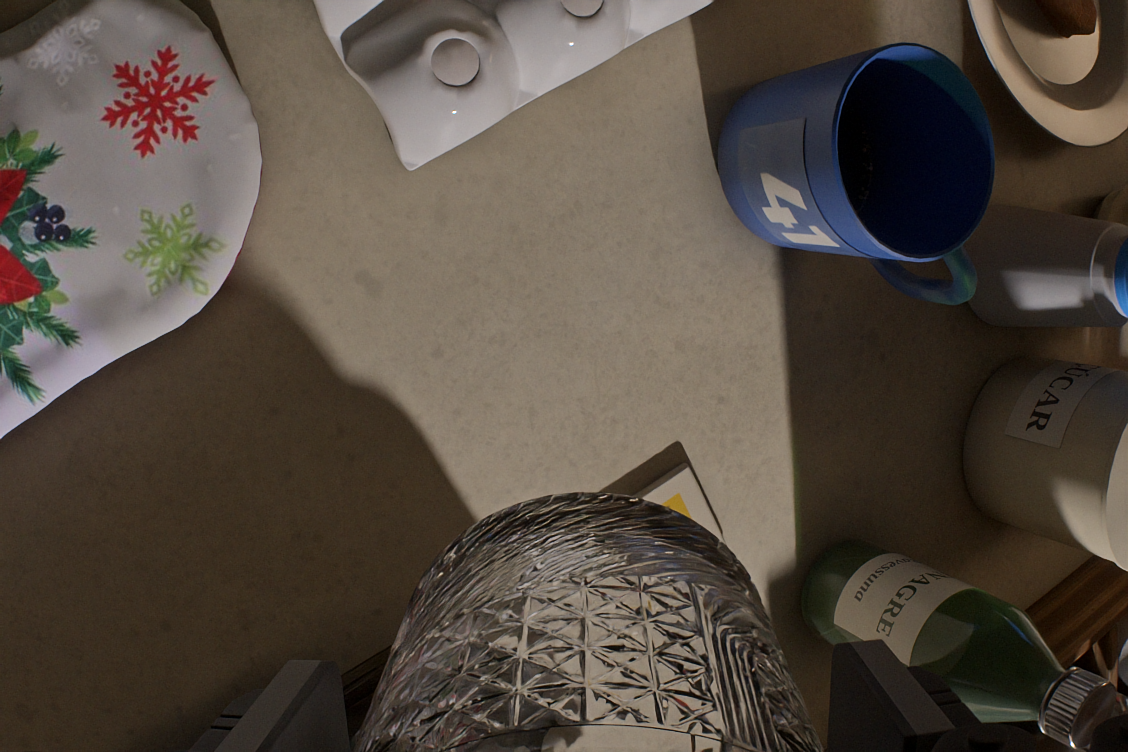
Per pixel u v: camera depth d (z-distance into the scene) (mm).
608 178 388
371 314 362
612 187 389
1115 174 497
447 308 372
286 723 114
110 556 337
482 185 371
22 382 300
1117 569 499
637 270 397
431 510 379
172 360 338
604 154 386
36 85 287
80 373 312
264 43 336
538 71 355
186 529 346
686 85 395
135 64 302
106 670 340
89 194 300
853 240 341
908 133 387
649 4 364
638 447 406
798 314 426
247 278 344
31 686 329
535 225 380
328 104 347
